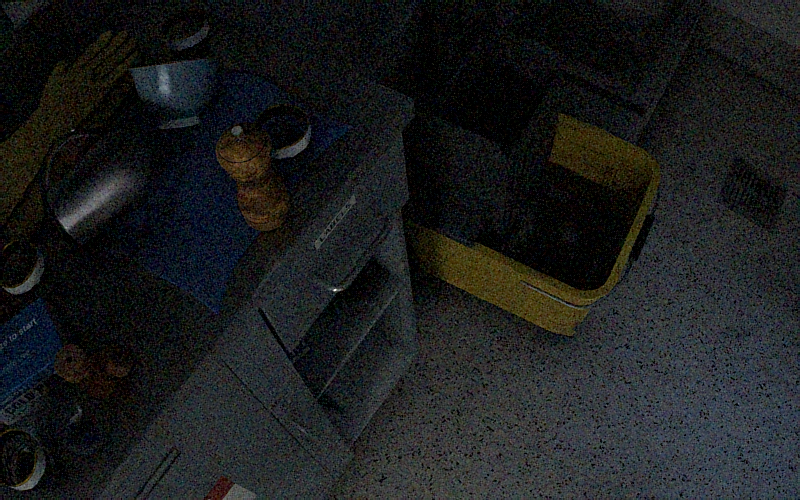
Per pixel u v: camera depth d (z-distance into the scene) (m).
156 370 0.611
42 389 0.586
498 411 1.469
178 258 0.662
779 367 1.441
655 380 1.465
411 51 1.763
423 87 1.894
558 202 1.517
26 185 0.701
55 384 0.594
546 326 1.430
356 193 0.755
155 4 0.850
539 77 1.222
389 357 1.425
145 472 0.640
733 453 1.363
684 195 1.676
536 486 1.384
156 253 0.667
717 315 1.520
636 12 1.912
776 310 1.508
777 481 1.316
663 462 1.376
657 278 1.578
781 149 1.721
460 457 1.429
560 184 1.531
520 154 1.116
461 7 1.699
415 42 1.767
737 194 1.823
